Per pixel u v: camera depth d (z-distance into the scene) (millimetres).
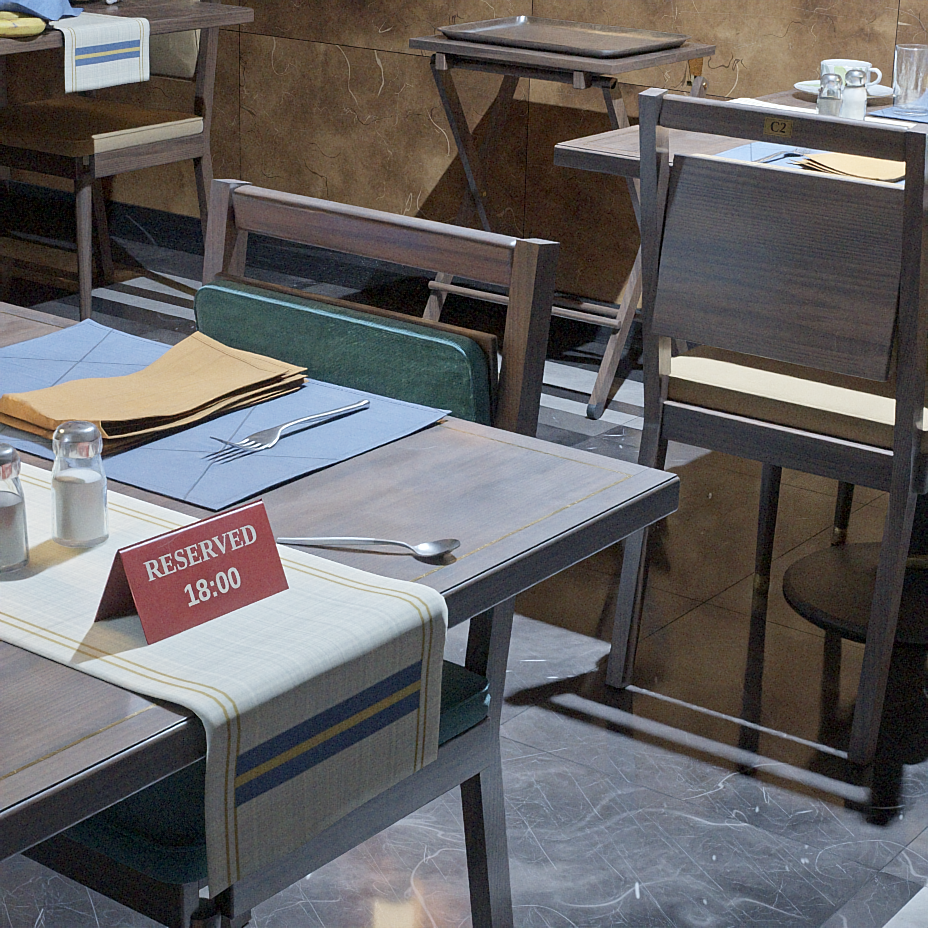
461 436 1730
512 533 1519
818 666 3101
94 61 4133
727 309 2750
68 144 4470
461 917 2406
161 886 1671
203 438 1699
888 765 2801
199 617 1344
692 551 3535
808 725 2911
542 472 1649
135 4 4495
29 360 1896
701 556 3514
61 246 5517
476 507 1569
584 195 4699
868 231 2621
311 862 1765
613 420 4215
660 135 2735
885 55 4171
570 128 4675
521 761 2783
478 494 1597
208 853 1247
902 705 2980
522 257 1863
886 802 2701
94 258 5400
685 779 2747
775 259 2700
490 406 1906
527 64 4116
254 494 1582
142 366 1888
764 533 3326
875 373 2639
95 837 1672
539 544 1503
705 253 2759
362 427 1737
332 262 5189
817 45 4256
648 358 2878
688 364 2927
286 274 5293
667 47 4186
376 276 5114
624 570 2971
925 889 2493
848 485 3540
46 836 1136
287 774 1297
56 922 2369
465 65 4210
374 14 4926
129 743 1184
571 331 4801
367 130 5030
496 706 1970
